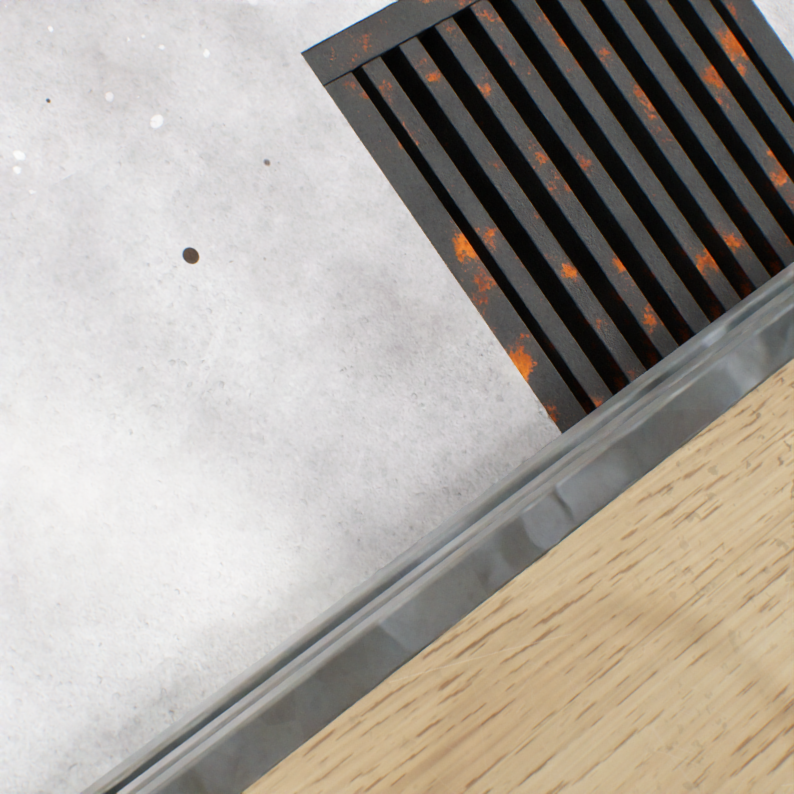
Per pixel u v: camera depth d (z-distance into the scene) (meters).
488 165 0.922
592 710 0.548
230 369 0.830
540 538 0.557
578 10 0.974
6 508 0.769
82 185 0.826
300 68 0.891
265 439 0.827
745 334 0.625
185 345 0.824
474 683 0.535
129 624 0.777
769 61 1.019
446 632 0.536
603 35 0.976
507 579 0.548
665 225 0.958
